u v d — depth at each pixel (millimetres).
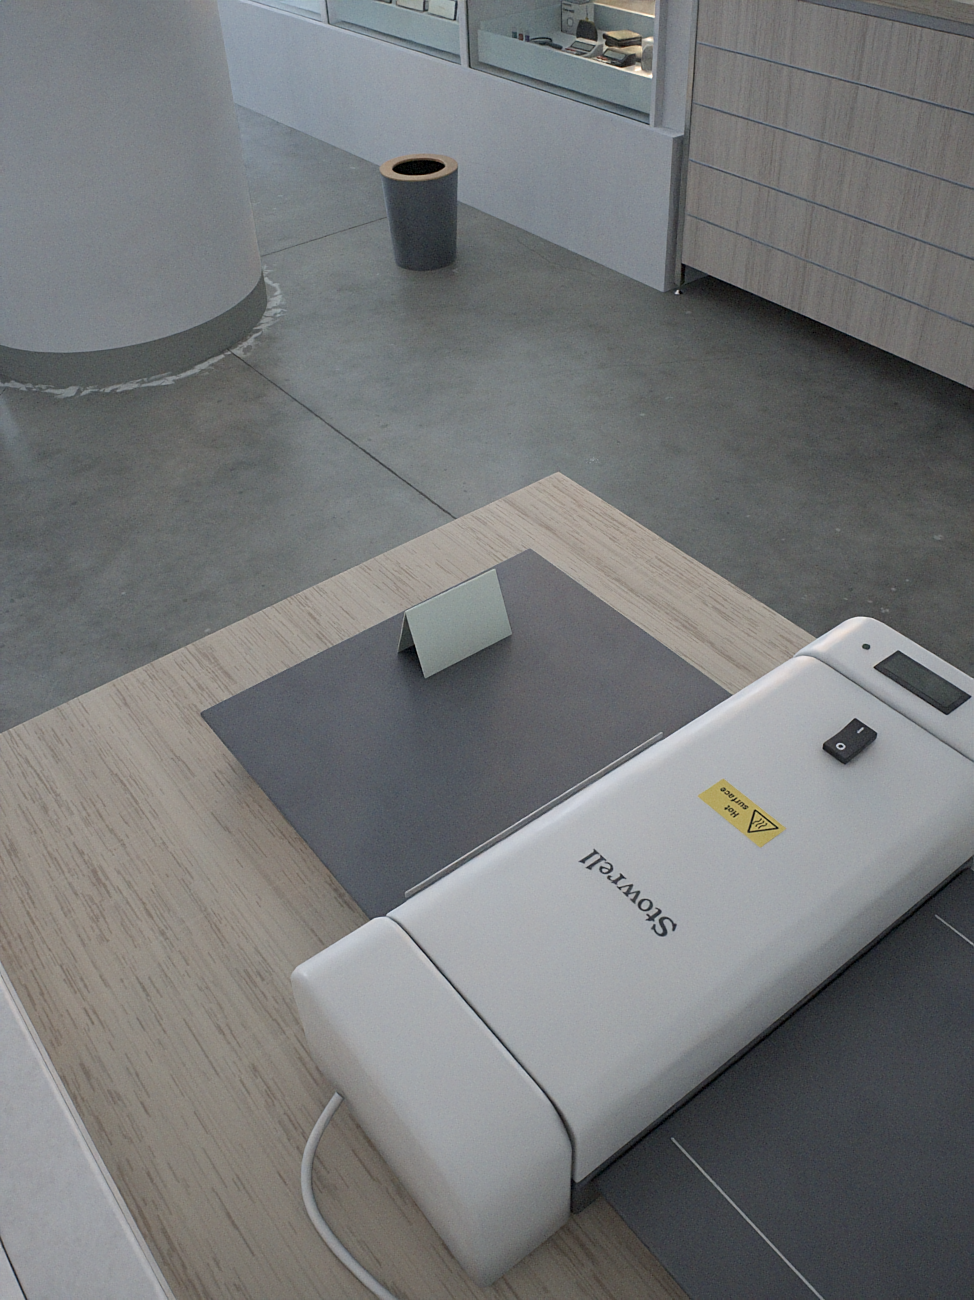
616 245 3601
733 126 3048
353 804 771
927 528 2553
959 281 2706
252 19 4810
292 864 788
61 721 903
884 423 2896
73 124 2770
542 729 817
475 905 621
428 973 587
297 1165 629
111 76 2745
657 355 3214
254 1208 611
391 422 2992
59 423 3067
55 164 2818
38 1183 516
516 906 620
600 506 1096
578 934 605
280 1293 578
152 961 733
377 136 4430
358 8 4262
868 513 2604
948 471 2721
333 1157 631
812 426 2897
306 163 4571
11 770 865
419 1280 580
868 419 2913
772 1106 600
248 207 3344
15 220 2908
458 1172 510
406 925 614
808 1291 530
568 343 3289
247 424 3017
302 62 4637
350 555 2561
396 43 4138
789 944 597
